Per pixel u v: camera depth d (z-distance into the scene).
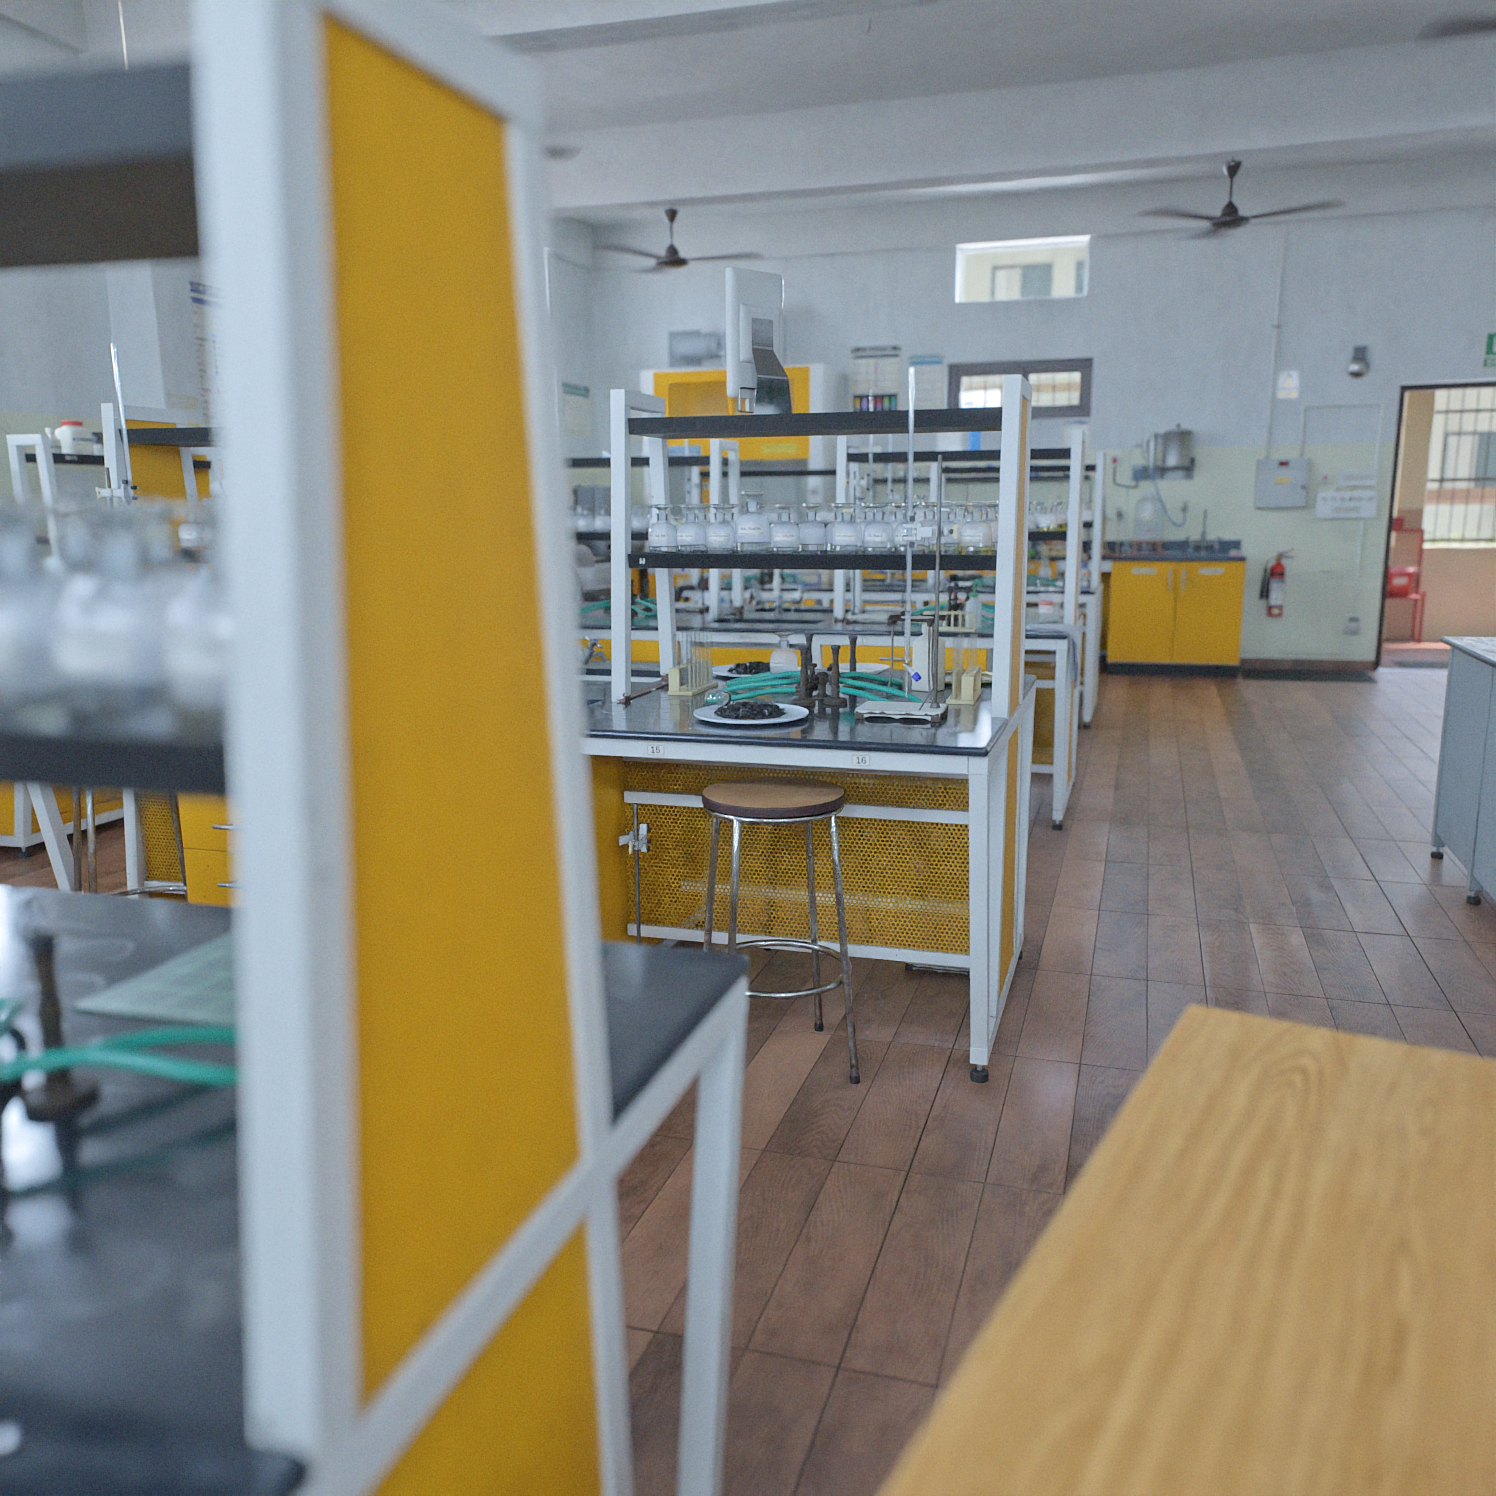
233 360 0.626
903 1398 1.899
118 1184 0.955
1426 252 9.226
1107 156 7.274
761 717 2.926
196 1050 1.185
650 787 3.265
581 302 10.853
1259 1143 1.119
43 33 5.600
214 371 6.701
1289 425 9.675
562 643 0.926
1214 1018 1.386
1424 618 11.905
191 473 3.891
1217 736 7.171
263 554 0.634
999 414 2.923
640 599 6.022
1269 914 4.088
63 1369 0.754
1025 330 10.086
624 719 2.987
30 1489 0.665
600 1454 1.094
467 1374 0.861
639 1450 1.801
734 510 5.855
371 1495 0.758
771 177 7.827
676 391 10.170
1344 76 6.884
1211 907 4.160
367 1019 0.725
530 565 0.889
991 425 2.937
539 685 0.910
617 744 2.866
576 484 10.916
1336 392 9.546
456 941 0.816
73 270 5.834
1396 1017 3.278
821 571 8.096
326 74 0.654
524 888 0.903
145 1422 0.710
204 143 0.643
